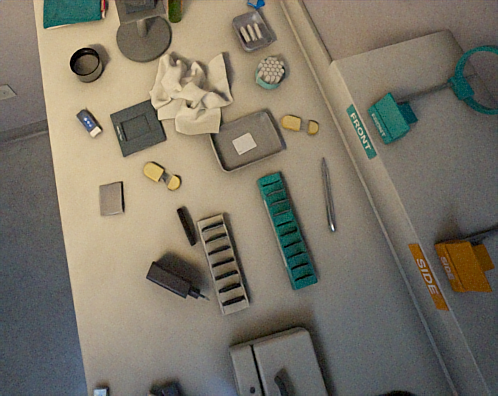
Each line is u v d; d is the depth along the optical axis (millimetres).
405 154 360
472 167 354
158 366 550
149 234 627
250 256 613
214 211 643
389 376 542
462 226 332
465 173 352
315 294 589
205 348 559
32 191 1544
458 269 302
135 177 666
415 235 331
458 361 512
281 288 593
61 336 1331
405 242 577
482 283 279
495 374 285
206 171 671
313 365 506
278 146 677
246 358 515
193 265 608
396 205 349
